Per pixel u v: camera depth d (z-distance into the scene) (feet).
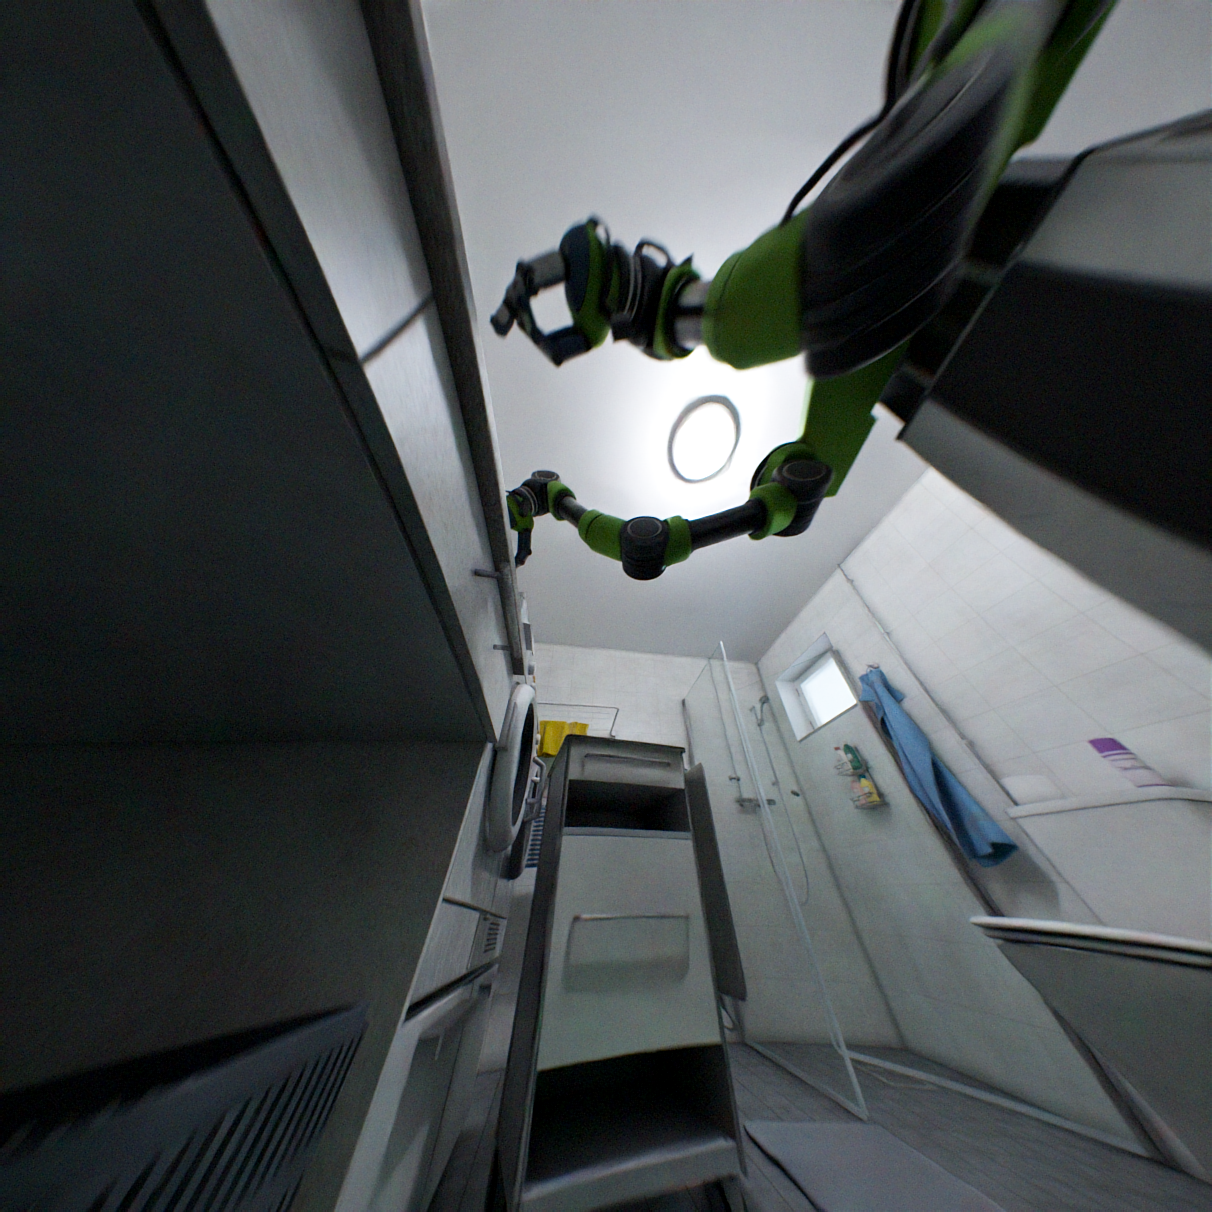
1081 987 3.220
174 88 0.602
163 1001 1.555
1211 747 4.164
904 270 0.971
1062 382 1.625
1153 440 1.400
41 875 1.720
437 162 0.986
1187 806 3.867
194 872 1.752
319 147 0.723
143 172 0.651
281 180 0.643
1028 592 5.367
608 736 8.881
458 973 2.520
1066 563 1.563
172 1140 0.804
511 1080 2.986
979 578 5.889
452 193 1.052
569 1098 3.205
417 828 1.931
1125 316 1.500
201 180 0.648
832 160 1.010
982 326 1.937
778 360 1.271
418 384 1.005
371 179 0.858
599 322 1.612
